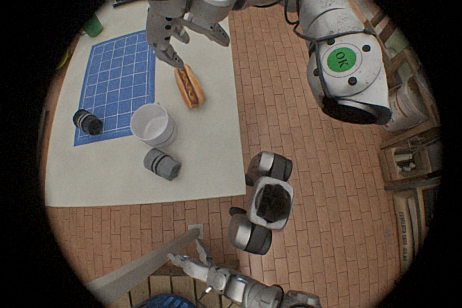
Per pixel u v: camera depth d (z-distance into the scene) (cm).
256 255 112.4
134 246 114.5
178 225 117.8
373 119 16.7
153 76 57.4
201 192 48.2
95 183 49.2
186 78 52.0
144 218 119.1
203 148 51.2
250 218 46.0
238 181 48.7
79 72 59.9
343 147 128.7
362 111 15.7
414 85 97.9
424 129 86.9
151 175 49.6
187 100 50.2
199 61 58.7
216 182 48.7
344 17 15.9
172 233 116.5
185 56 59.4
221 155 50.6
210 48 60.0
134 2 69.0
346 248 111.7
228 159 50.2
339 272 108.0
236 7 21.9
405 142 117.6
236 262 106.1
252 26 158.8
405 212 105.4
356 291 104.1
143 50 60.5
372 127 132.2
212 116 53.6
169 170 44.3
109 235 116.3
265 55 149.9
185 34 33.5
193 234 102.2
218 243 114.6
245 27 158.7
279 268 110.0
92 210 120.7
